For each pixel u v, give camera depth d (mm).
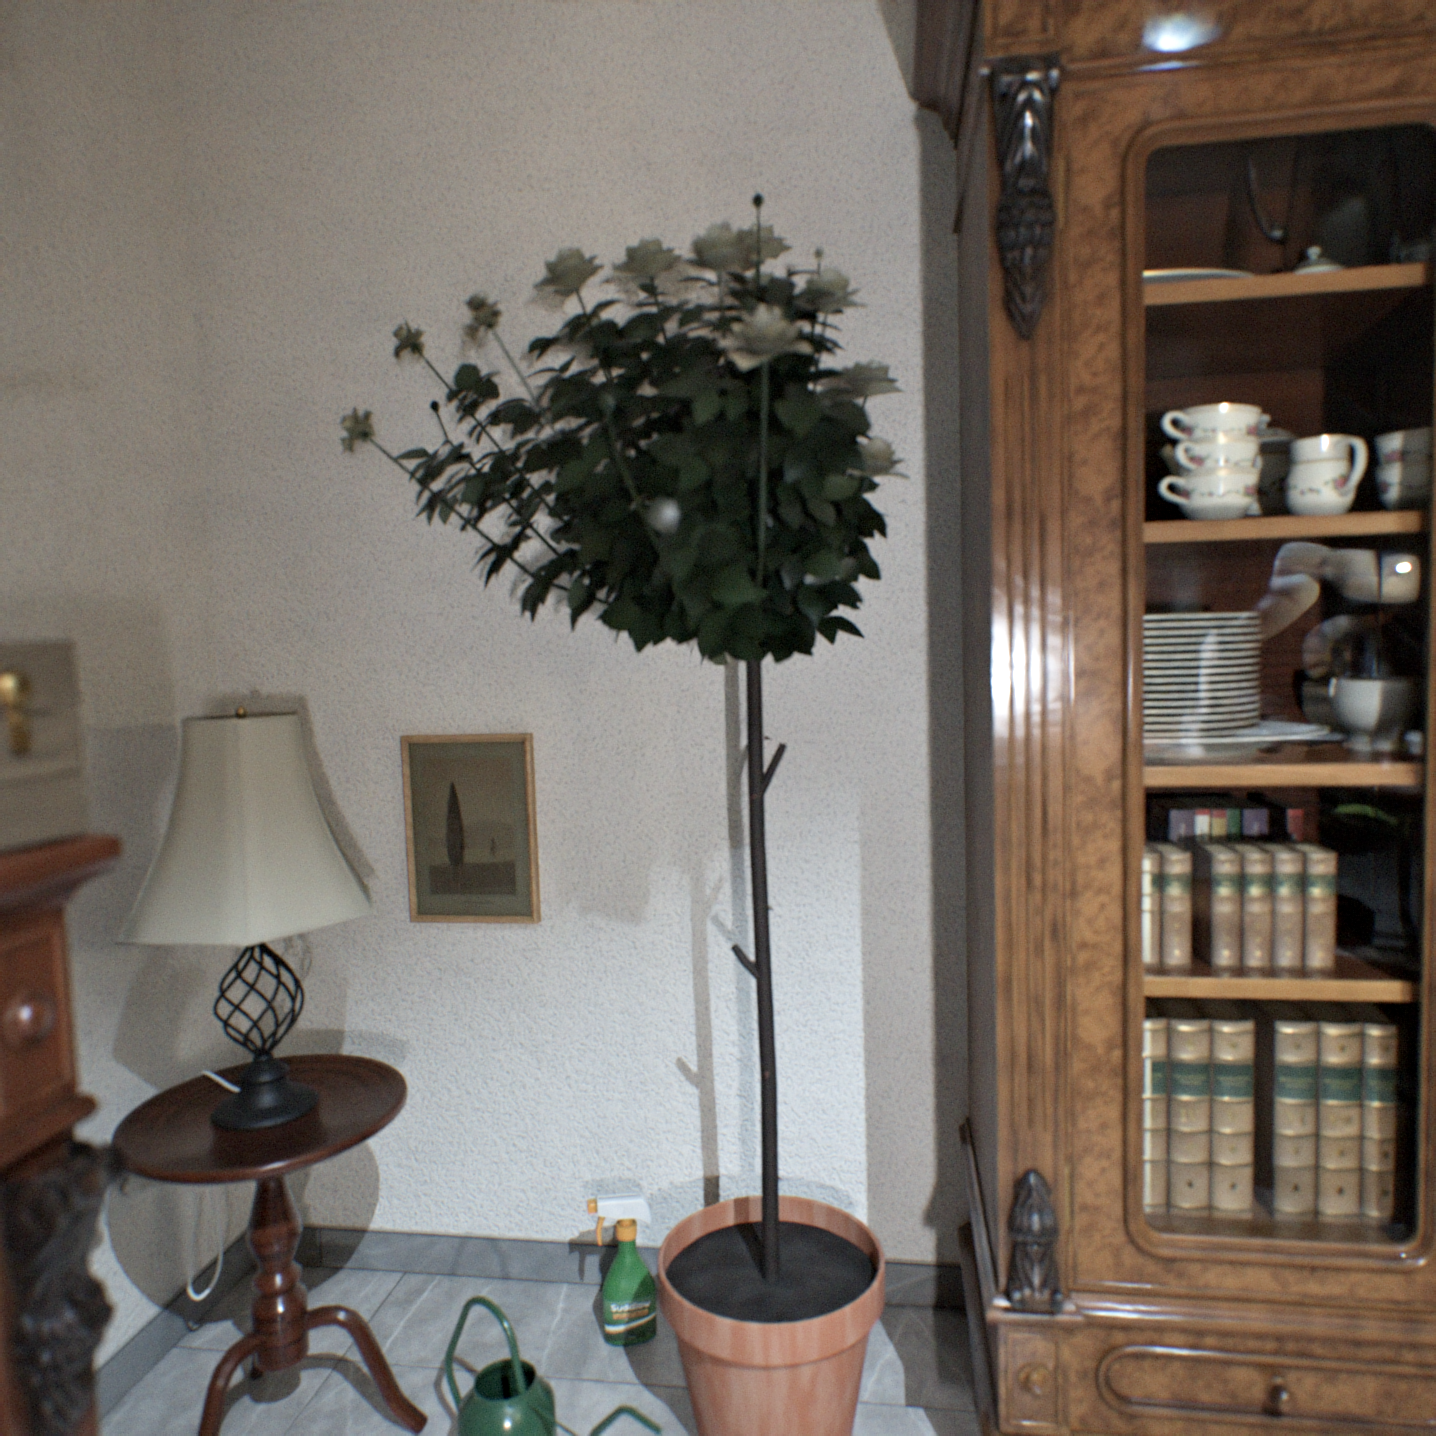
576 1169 1771
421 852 1755
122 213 1593
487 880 1741
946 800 1630
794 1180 1715
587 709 1706
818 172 1586
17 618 1387
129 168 1610
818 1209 1538
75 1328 739
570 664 1704
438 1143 1806
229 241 1736
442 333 1693
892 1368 1552
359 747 1771
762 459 1090
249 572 1776
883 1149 1688
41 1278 726
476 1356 1605
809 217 1593
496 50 1645
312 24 1686
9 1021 721
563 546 1690
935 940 1649
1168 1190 1264
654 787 1699
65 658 753
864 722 1640
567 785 1721
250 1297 1769
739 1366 1294
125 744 1579
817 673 1645
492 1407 1319
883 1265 1382
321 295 1719
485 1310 1716
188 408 1736
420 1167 1814
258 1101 1366
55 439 1456
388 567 1738
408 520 1726
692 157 1612
